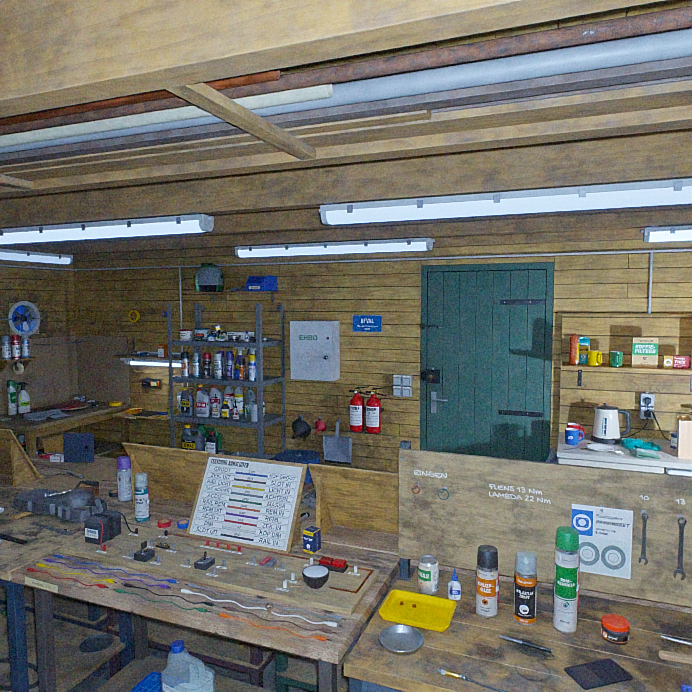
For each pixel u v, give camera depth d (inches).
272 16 31.75
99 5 36.14
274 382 175.61
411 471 72.81
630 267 143.19
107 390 210.35
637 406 143.27
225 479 87.30
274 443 185.92
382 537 85.51
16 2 38.73
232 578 71.53
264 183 85.58
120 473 100.68
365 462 174.35
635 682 54.55
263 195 85.80
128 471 101.16
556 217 114.46
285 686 91.73
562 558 62.17
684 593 62.19
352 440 175.40
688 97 42.58
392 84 41.55
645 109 45.21
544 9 27.83
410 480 72.95
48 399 203.16
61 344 207.71
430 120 48.12
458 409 162.36
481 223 120.02
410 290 164.86
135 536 84.50
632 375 143.14
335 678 61.41
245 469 86.85
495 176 73.10
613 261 144.53
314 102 44.12
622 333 143.24
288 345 181.14
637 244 142.20
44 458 129.30
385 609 67.10
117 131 51.36
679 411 139.87
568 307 149.34
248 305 185.51
